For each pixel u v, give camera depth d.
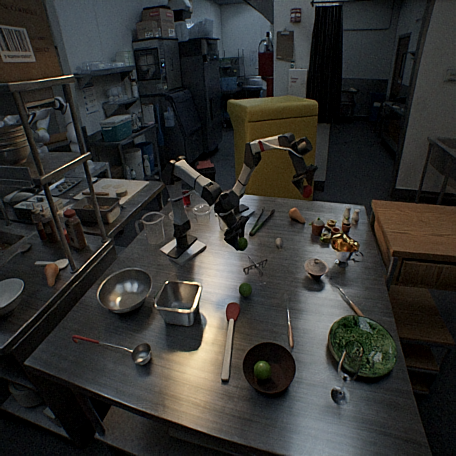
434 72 3.051
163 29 4.224
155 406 0.826
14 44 0.972
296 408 0.803
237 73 7.992
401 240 1.272
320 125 3.726
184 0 4.461
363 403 0.796
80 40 3.227
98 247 1.509
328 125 3.694
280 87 3.653
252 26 7.928
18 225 1.775
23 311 1.117
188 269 1.389
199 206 1.945
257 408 0.811
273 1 3.219
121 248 2.667
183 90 4.909
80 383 0.889
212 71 5.107
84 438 1.502
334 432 0.736
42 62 1.082
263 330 1.060
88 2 3.271
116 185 2.212
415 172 3.610
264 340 1.022
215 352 0.989
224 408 0.816
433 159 3.095
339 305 1.137
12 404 1.490
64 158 1.297
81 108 3.393
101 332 1.073
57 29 2.952
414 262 1.217
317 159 3.946
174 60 4.655
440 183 3.570
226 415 0.798
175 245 1.534
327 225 1.644
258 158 1.551
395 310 1.578
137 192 2.090
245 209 1.817
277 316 1.114
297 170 1.377
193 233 1.662
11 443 1.500
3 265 1.367
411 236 1.294
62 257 1.442
